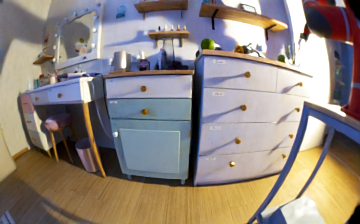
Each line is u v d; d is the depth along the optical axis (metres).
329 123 0.140
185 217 0.541
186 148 0.682
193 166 0.921
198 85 0.755
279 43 0.821
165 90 0.602
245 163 0.686
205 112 0.612
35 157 0.765
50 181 0.580
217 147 0.662
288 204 0.283
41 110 0.764
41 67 1.027
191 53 0.942
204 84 0.575
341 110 0.122
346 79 0.710
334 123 0.122
